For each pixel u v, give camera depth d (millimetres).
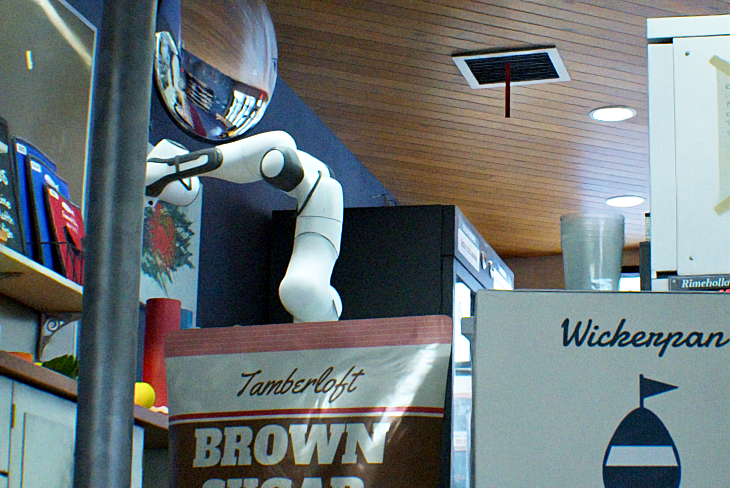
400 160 8517
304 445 938
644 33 6954
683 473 817
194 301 6124
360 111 7788
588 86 7549
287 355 970
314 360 962
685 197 3207
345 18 6713
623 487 815
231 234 6652
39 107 5044
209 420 968
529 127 8075
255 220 6937
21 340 4857
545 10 6692
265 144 4602
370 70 7281
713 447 820
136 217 1320
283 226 7035
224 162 4634
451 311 6824
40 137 5043
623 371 829
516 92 7600
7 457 3714
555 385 827
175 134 6122
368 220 6976
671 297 839
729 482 816
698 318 837
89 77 5406
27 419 3816
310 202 4470
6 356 3683
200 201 6230
